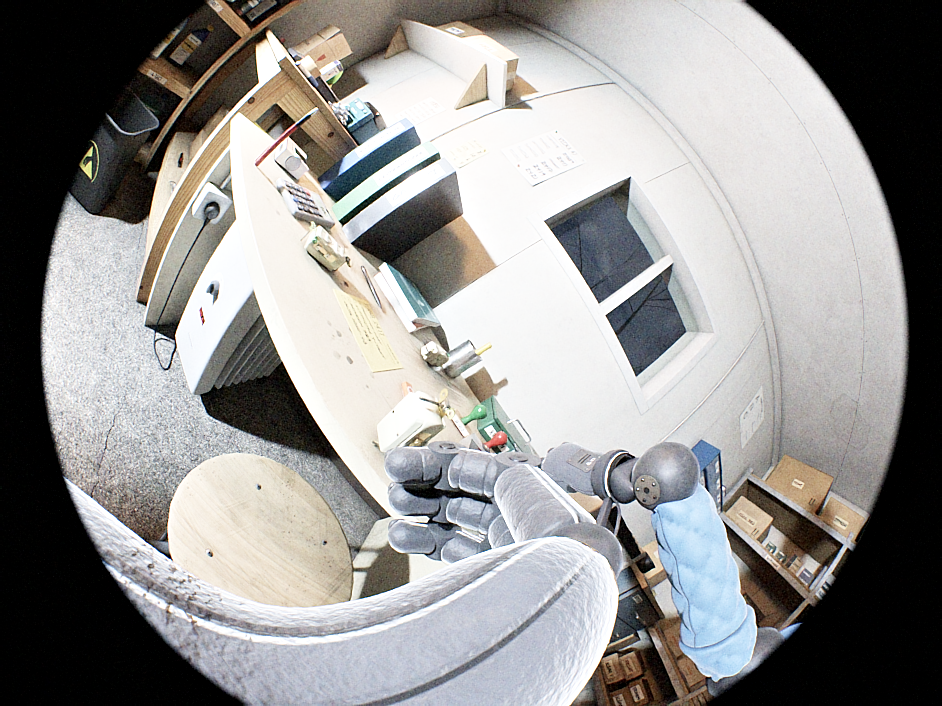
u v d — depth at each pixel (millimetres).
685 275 798
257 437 610
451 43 525
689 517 111
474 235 801
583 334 804
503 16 648
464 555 71
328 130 447
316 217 357
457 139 776
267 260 204
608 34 430
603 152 747
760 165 356
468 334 823
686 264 758
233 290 344
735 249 727
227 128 210
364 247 580
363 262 540
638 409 807
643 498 154
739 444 786
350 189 586
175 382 365
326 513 320
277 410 773
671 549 107
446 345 829
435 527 81
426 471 76
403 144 538
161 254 274
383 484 199
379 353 363
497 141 769
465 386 771
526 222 789
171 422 299
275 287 203
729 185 602
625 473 191
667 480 139
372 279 536
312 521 282
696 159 669
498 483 67
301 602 144
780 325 637
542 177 768
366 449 210
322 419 197
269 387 792
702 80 299
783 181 282
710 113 412
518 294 807
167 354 359
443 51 607
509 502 55
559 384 819
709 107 390
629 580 427
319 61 424
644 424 811
